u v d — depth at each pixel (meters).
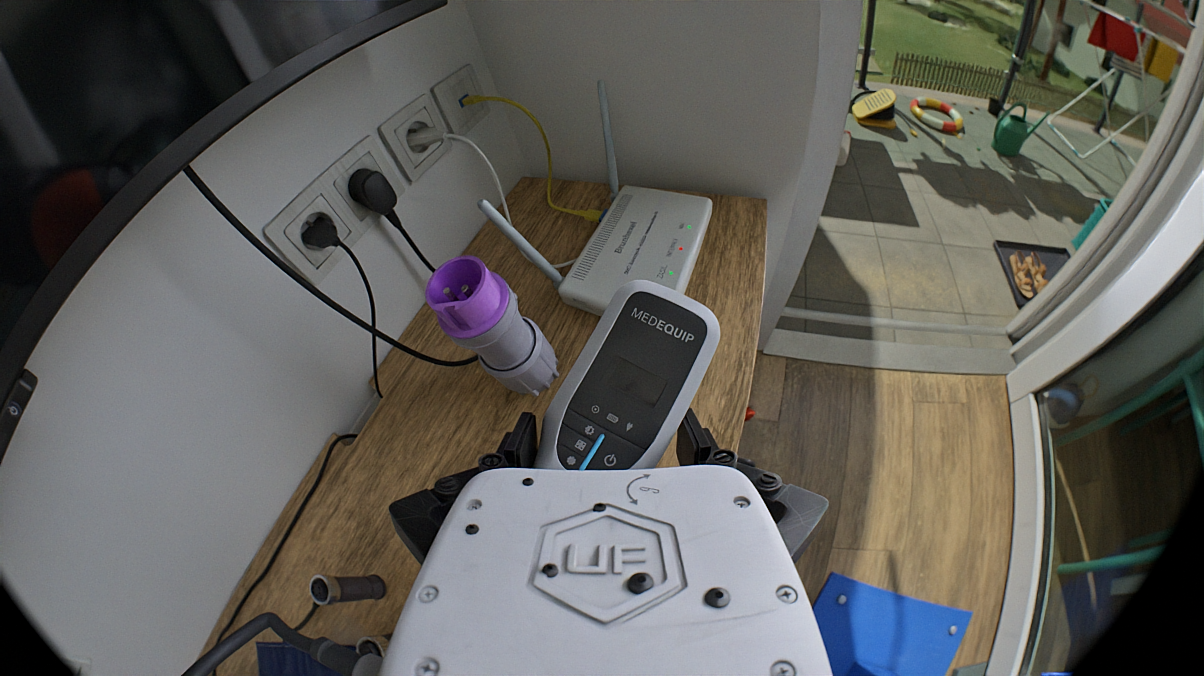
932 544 0.228
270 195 0.233
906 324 0.648
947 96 1.333
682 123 0.410
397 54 0.339
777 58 0.301
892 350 0.619
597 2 0.347
